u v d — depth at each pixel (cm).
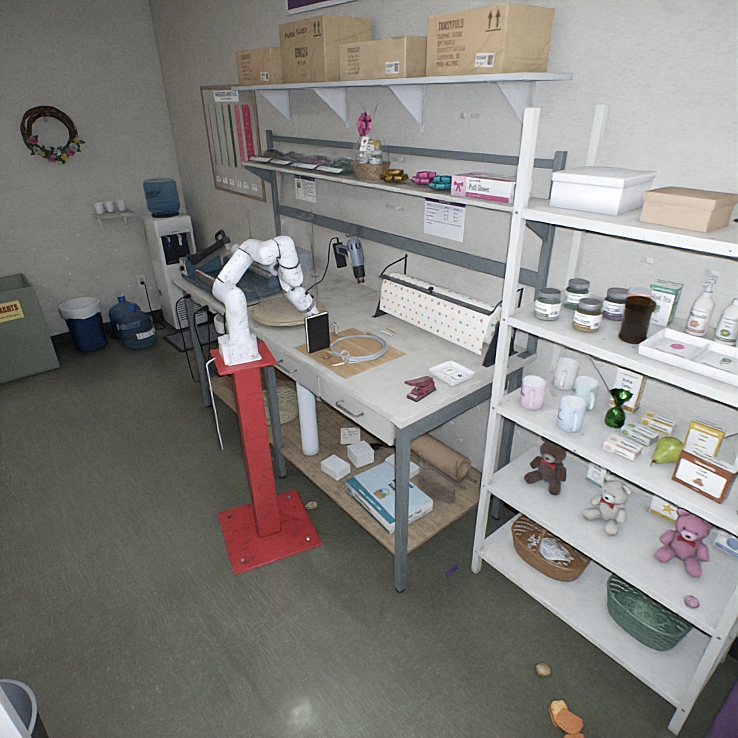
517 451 238.5
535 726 167.8
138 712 173.6
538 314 161.4
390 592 214.0
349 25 216.5
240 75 272.5
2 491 273.1
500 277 208.4
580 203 143.6
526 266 203.3
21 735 79.7
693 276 157.9
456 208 221.2
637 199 143.2
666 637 169.0
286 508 256.8
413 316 225.0
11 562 230.9
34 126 371.1
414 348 213.6
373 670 185.1
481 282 223.6
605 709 172.0
